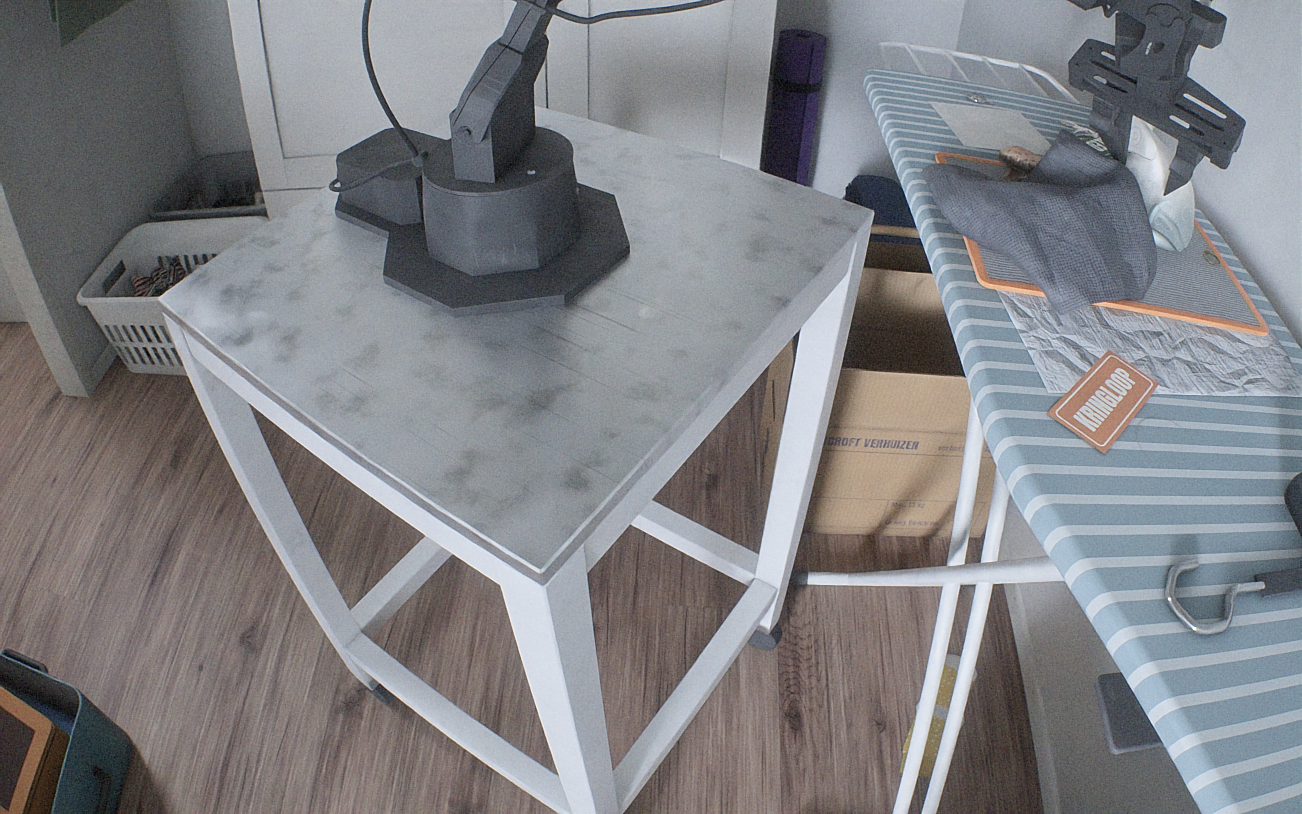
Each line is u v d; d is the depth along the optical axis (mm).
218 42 1701
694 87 1291
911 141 726
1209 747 302
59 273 1383
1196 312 556
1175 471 435
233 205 1872
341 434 492
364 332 566
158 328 1502
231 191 2053
